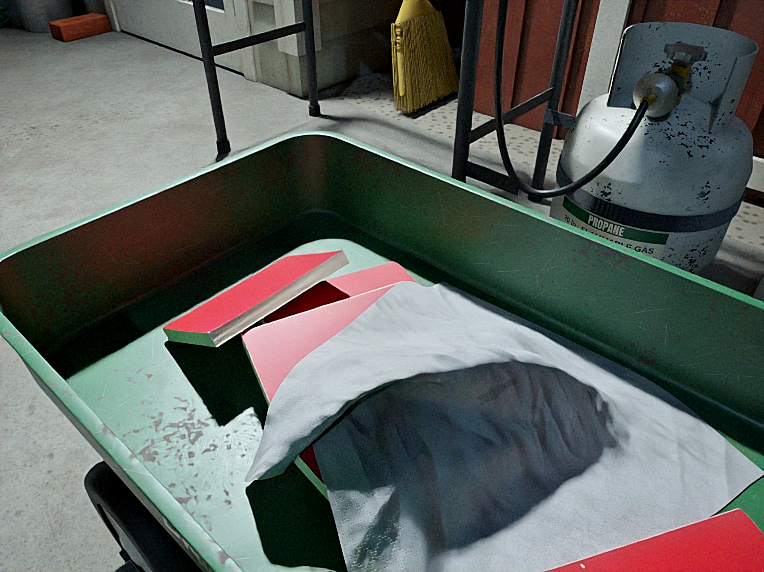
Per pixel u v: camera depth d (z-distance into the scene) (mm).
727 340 534
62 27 2371
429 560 438
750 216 1361
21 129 1724
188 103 1884
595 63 1489
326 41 1907
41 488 798
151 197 649
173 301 685
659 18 1370
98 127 1736
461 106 1003
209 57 1449
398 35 1703
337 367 485
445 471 462
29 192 1432
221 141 1585
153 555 557
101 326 651
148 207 651
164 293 697
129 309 673
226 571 324
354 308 599
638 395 574
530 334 627
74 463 830
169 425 545
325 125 1752
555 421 513
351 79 2064
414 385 489
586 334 636
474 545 454
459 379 469
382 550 429
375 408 474
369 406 474
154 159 1573
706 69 993
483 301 686
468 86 979
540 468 503
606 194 955
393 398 485
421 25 1737
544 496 488
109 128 1730
